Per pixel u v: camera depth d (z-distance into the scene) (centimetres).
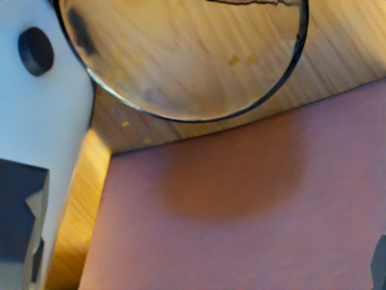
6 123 26.1
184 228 32.2
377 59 32.5
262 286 29.2
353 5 31.1
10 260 8.4
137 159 35.3
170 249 31.7
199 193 33.0
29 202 9.3
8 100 26.4
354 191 30.0
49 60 28.0
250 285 29.4
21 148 26.5
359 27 31.6
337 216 29.7
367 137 31.3
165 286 30.7
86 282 32.0
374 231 28.6
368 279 27.5
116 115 34.6
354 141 31.5
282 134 33.4
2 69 26.5
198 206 32.6
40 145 27.4
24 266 8.6
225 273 30.2
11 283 8.6
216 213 32.1
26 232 8.8
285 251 29.7
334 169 31.1
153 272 31.3
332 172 31.0
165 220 32.7
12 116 26.4
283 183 31.8
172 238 32.0
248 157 33.3
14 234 8.7
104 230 33.3
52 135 28.2
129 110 34.5
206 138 34.8
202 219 32.2
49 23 29.2
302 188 31.2
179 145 35.0
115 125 35.0
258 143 33.6
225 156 33.8
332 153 31.6
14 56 27.1
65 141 29.0
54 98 28.6
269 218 31.0
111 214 33.7
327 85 33.3
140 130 35.1
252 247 30.5
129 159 35.4
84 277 32.1
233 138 34.3
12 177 9.4
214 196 32.7
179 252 31.5
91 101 31.5
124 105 34.3
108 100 34.2
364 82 33.2
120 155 35.7
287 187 31.5
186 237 31.9
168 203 33.2
